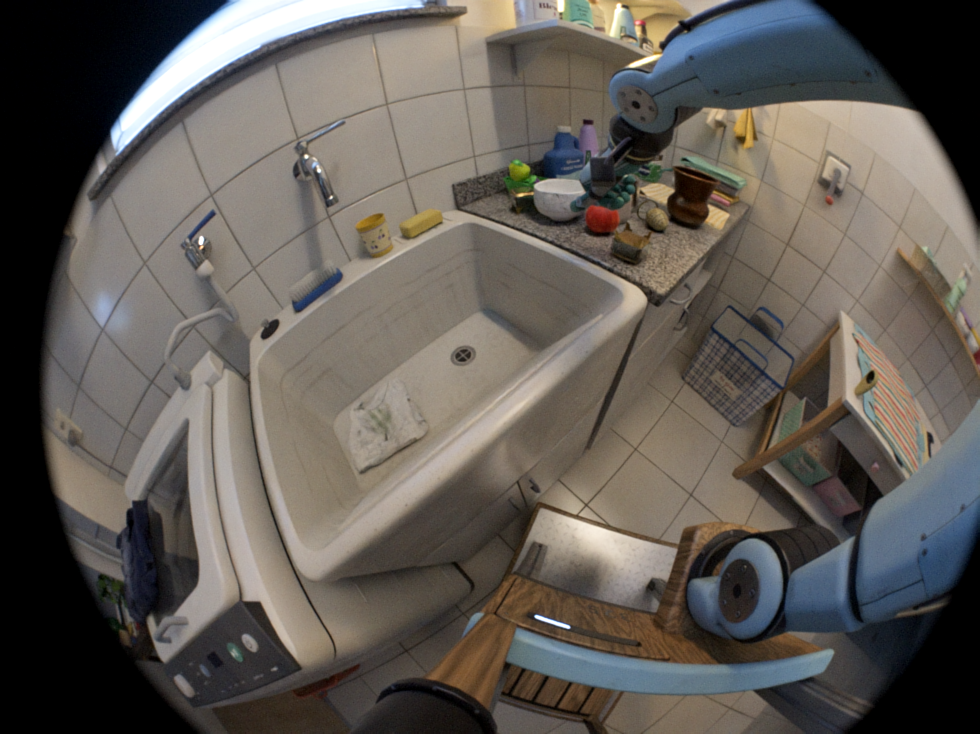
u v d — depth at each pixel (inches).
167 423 9.25
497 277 26.77
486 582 34.41
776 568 5.20
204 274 9.69
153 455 7.64
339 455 21.86
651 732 14.82
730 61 1.98
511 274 24.59
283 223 14.45
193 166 5.08
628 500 39.99
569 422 20.33
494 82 16.73
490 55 13.85
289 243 15.90
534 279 22.55
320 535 10.41
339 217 17.92
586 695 15.75
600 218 18.21
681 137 28.89
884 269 13.36
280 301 18.14
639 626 8.89
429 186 21.90
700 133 25.99
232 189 9.17
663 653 6.25
